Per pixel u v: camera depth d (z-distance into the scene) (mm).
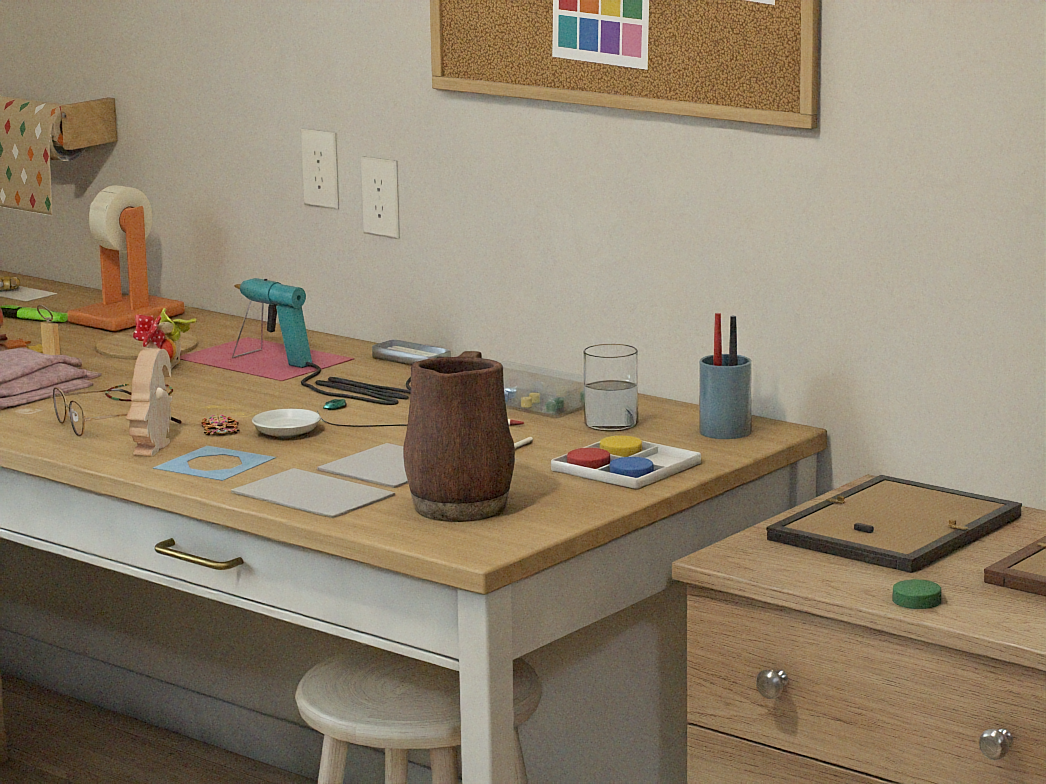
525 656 3745
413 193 3687
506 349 3638
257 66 3834
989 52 3044
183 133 3969
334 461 3189
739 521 3211
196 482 3127
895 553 2925
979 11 3040
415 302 3732
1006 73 3035
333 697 3238
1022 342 3100
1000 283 3102
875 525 3027
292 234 3864
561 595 2940
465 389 2916
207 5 3874
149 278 4094
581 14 3403
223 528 3092
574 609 2964
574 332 3550
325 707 3206
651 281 3444
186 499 3078
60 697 4447
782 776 2940
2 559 4505
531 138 3524
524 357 3619
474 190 3611
